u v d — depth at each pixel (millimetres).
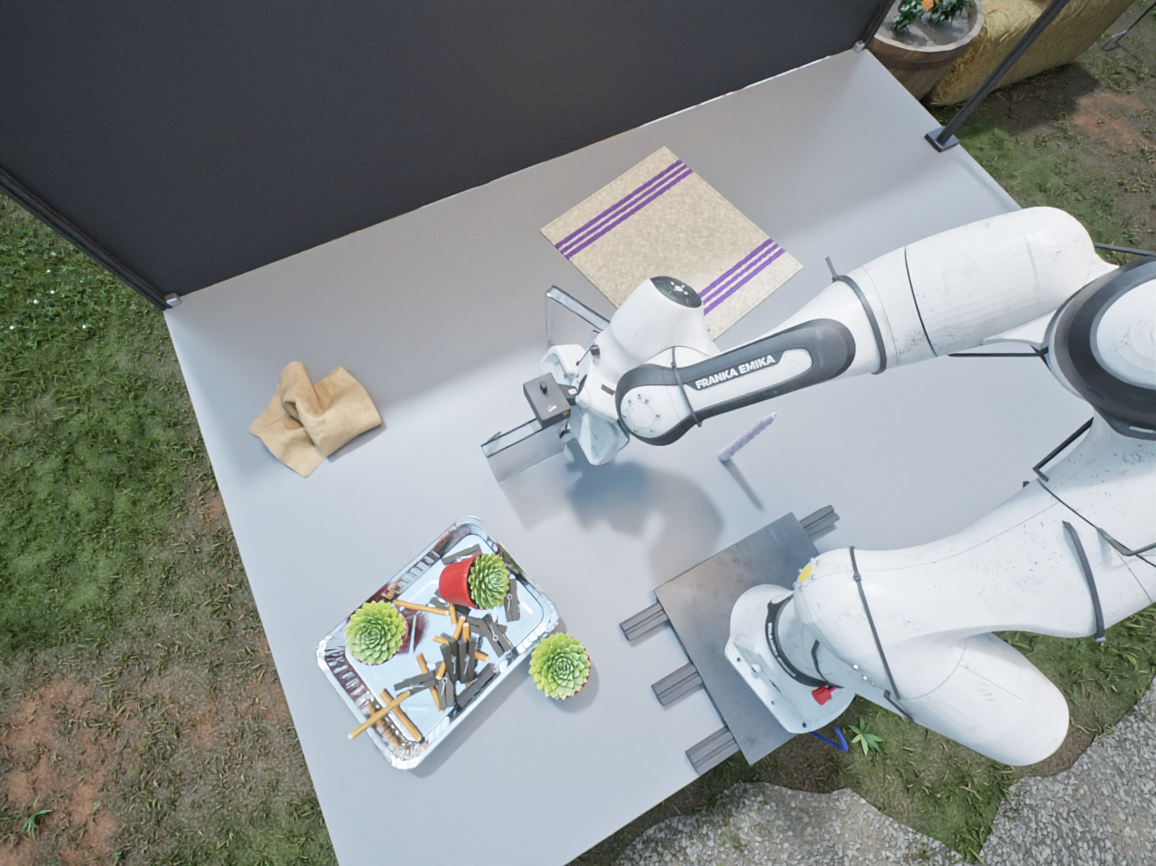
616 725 788
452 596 775
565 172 1141
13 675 1403
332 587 838
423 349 985
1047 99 2301
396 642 742
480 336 999
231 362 960
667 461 930
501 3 810
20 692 1391
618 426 708
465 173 1071
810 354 453
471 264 1052
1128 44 2445
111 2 602
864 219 1130
